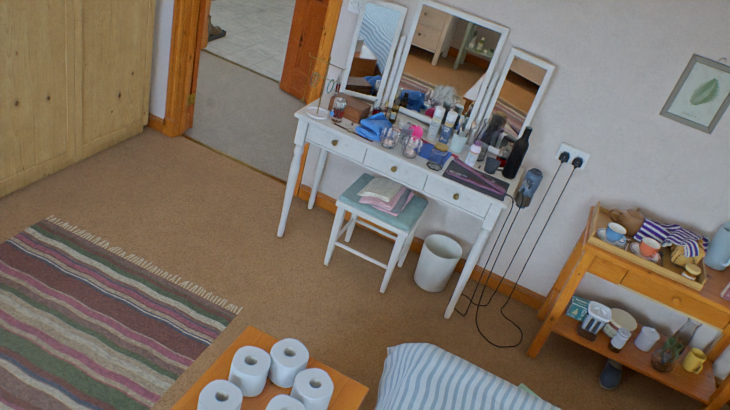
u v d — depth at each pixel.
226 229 3.267
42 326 2.448
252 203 3.527
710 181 2.762
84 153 3.441
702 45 2.545
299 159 3.068
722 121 2.638
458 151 2.999
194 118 4.176
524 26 2.788
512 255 3.320
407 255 3.497
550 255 3.231
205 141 3.963
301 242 3.342
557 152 2.945
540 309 3.297
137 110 3.678
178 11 3.469
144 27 3.419
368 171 3.448
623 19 2.618
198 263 2.992
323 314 2.923
